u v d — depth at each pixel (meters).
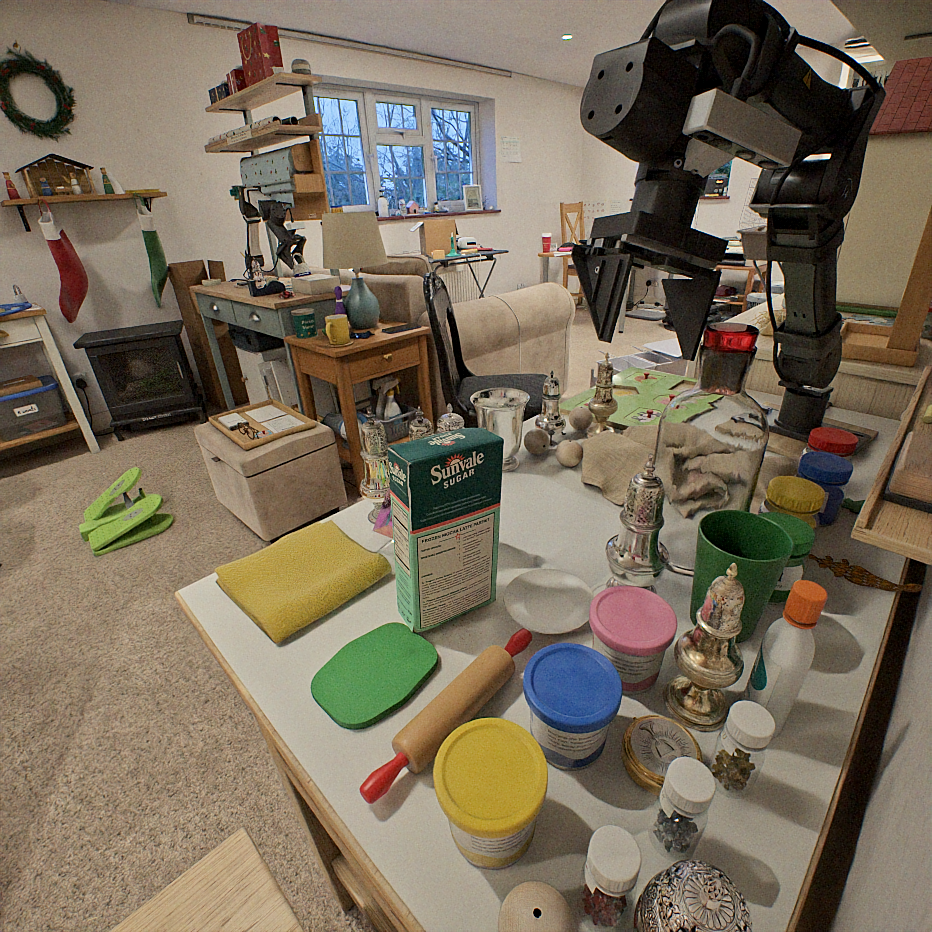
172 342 2.599
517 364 2.455
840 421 0.803
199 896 0.487
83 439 2.745
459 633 0.454
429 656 0.422
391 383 2.080
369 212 1.841
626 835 0.243
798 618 0.309
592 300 0.441
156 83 2.544
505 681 0.391
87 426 2.502
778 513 0.472
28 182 2.220
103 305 2.692
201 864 0.513
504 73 4.096
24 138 2.254
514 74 4.215
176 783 1.038
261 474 1.636
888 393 0.833
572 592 0.487
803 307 0.636
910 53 0.623
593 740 0.322
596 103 0.375
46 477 2.347
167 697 1.232
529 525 0.598
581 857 0.292
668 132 0.375
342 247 1.834
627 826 0.305
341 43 3.110
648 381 1.006
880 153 1.058
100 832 0.951
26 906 0.838
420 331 1.991
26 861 0.904
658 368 2.433
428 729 0.341
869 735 0.451
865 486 0.641
